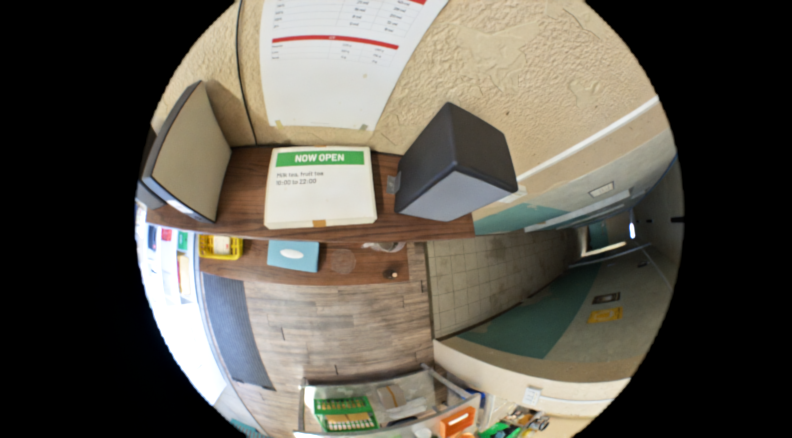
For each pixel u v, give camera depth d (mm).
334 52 149
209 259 400
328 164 308
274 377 819
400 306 1600
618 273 1282
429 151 261
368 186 330
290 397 781
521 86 212
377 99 250
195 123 86
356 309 1431
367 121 298
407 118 306
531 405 445
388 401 927
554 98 216
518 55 152
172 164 57
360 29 124
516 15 85
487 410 778
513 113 283
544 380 487
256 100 174
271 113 215
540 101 235
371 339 1391
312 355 1112
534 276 2612
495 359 963
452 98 258
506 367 804
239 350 742
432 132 262
